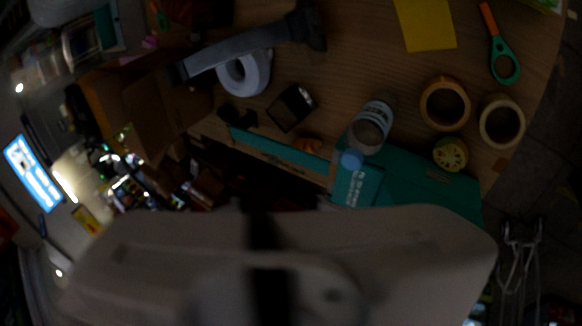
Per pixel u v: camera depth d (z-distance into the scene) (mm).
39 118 2768
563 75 481
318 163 532
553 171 753
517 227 1103
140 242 83
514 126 283
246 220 101
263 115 666
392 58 378
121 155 2657
